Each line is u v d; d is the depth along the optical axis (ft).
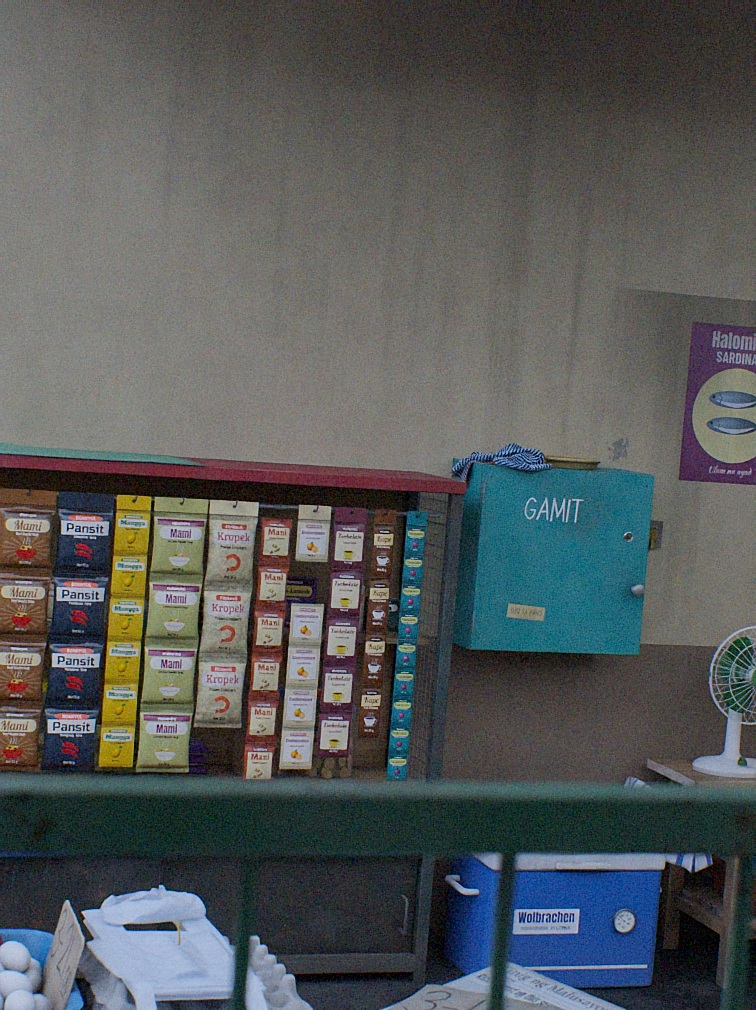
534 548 16.409
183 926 10.086
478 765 17.240
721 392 17.634
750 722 18.013
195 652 15.348
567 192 17.030
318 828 2.545
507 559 16.345
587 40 16.965
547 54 16.866
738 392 17.685
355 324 16.558
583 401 17.243
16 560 14.845
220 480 16.294
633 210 17.230
